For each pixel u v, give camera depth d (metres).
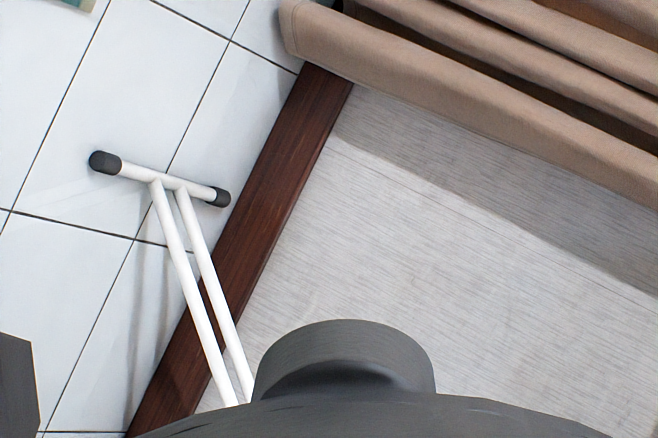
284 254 2.237
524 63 1.921
